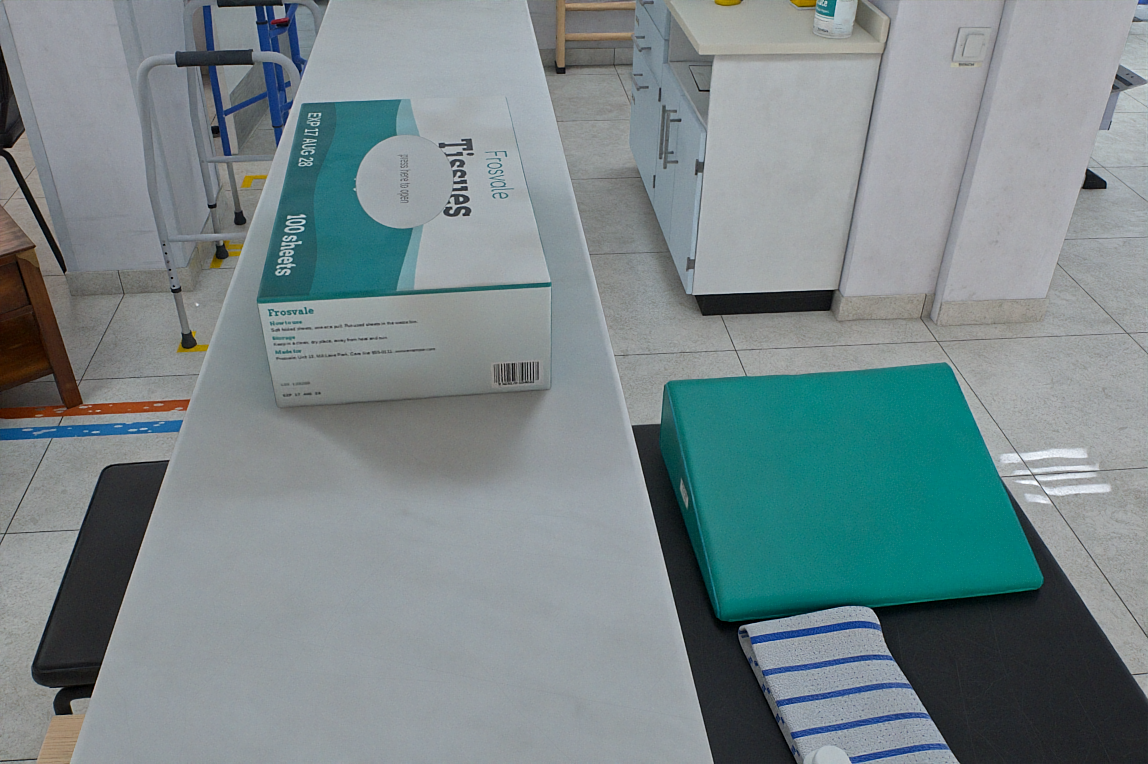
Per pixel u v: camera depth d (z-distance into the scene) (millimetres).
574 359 442
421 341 400
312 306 384
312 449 389
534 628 318
